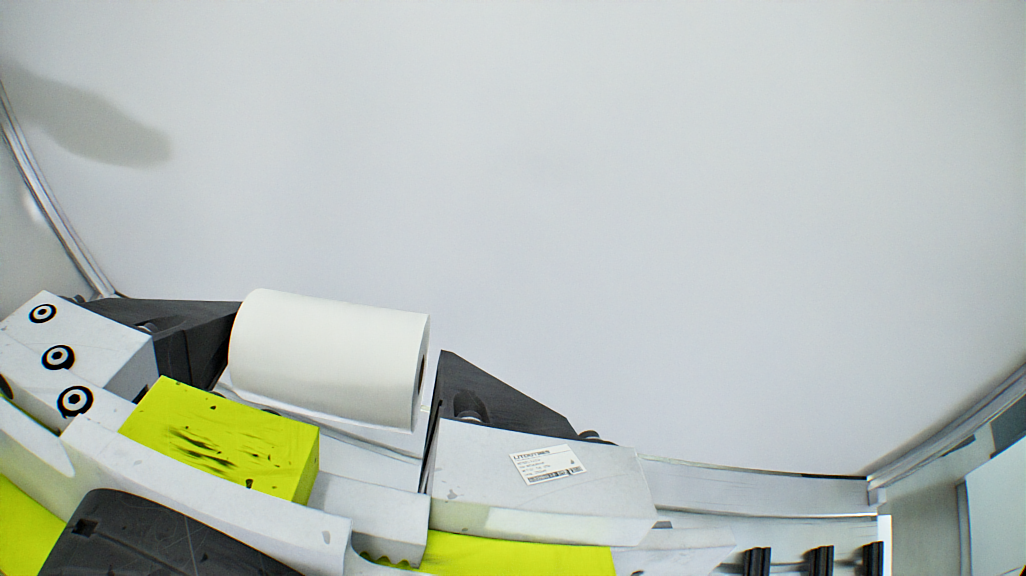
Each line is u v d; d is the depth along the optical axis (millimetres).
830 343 224
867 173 143
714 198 178
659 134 164
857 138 134
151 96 200
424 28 153
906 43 98
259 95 190
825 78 123
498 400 111
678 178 176
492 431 87
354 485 64
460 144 190
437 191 214
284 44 167
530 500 72
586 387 318
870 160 138
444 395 105
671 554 78
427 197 218
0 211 258
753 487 368
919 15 87
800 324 219
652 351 269
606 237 210
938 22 84
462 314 285
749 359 253
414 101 179
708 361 263
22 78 200
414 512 63
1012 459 657
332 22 156
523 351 301
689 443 357
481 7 142
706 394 292
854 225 163
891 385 237
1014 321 155
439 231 234
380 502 63
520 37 148
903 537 856
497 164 194
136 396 74
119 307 90
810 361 240
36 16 153
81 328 70
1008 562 473
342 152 208
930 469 1000
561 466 82
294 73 178
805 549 319
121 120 220
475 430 86
